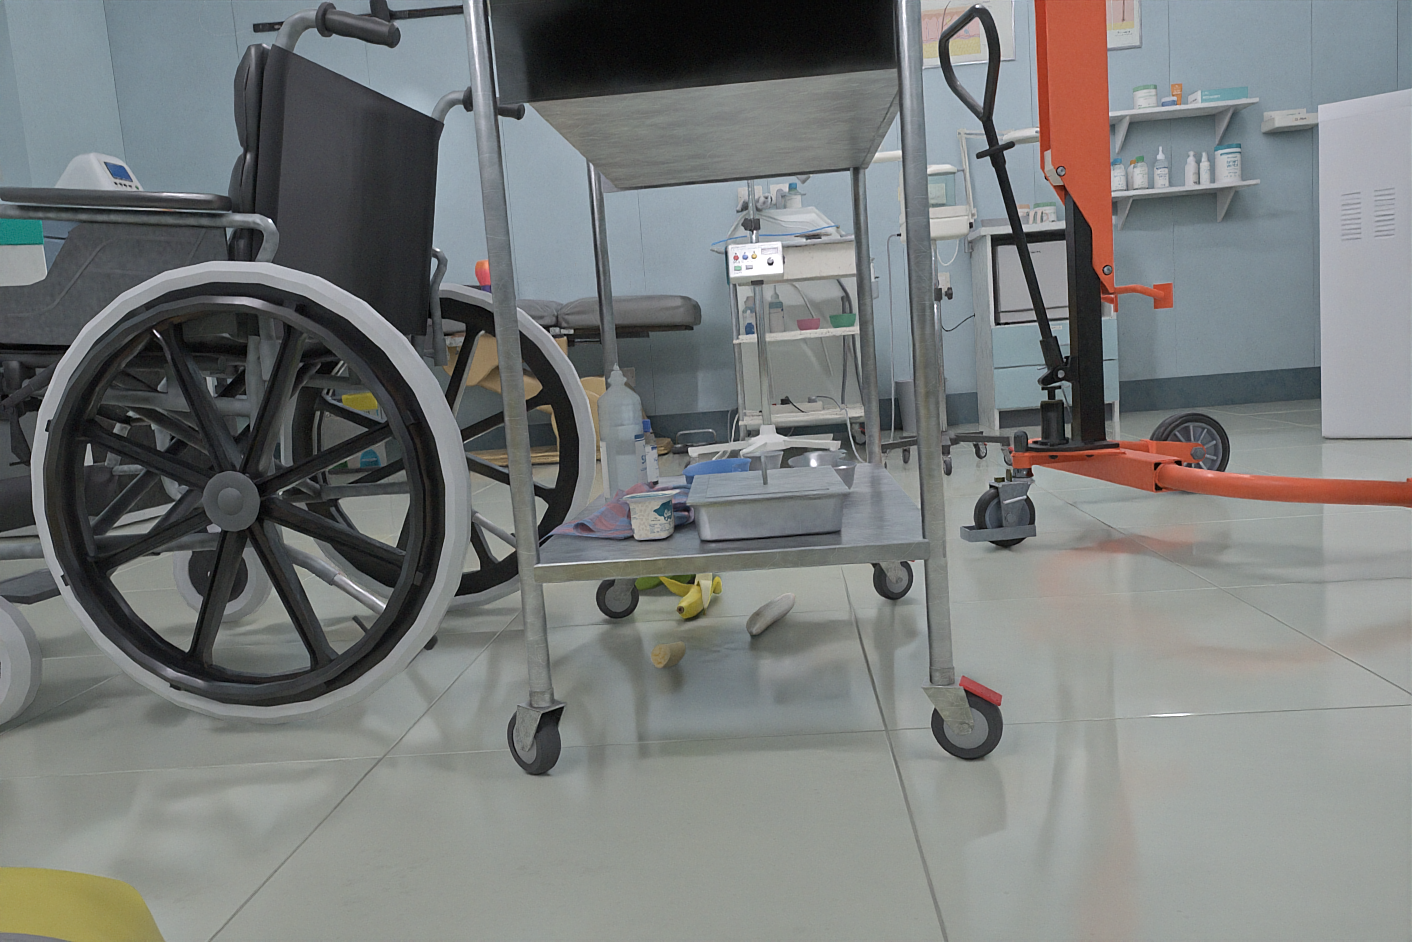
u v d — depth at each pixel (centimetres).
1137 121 515.2
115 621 153.9
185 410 155.1
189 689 150.2
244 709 152.3
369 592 239.5
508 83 119.0
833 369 461.9
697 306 488.7
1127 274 524.0
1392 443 350.8
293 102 153.5
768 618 182.3
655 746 133.4
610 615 197.3
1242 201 517.2
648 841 107.9
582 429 205.0
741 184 529.9
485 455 500.9
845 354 454.4
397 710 155.3
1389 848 96.2
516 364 120.4
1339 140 358.6
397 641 147.6
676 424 544.1
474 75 117.0
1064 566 213.1
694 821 111.6
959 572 214.8
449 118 534.6
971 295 529.3
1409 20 495.4
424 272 200.7
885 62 116.5
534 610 123.2
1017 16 513.8
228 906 101.6
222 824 120.4
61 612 244.3
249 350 151.9
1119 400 530.0
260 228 147.4
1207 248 520.5
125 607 154.8
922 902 92.7
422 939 93.0
